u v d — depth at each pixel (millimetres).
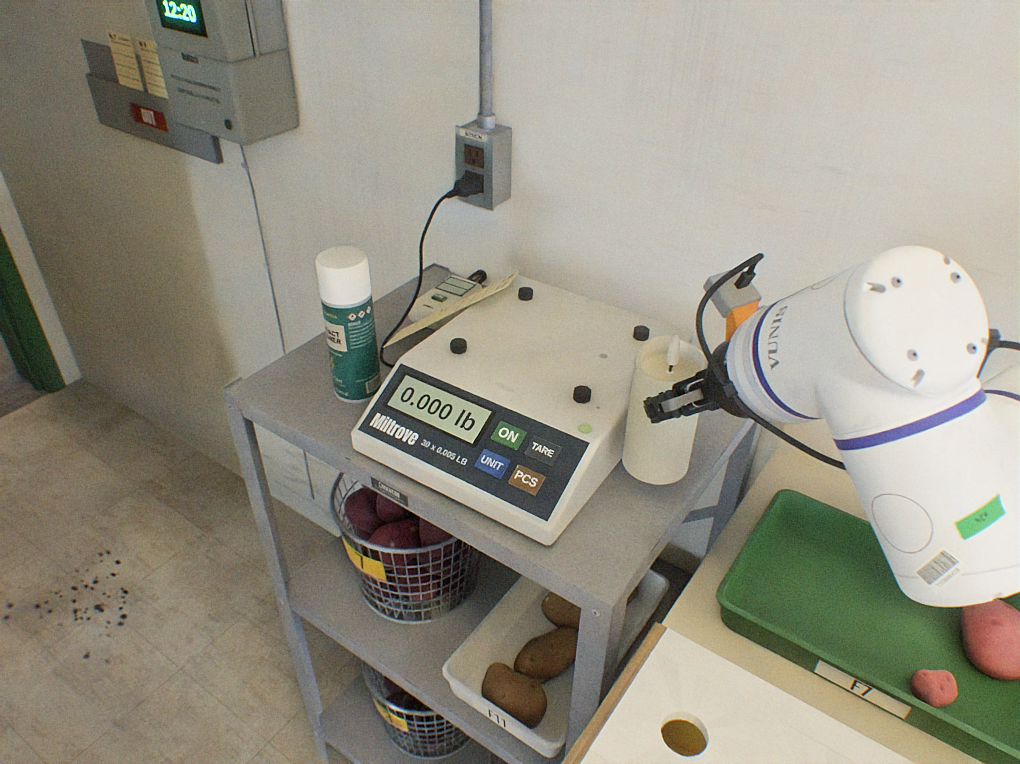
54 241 2290
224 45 1222
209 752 1657
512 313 1063
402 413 935
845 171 893
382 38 1195
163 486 2297
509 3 1039
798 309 551
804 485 1050
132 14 1533
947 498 493
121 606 1954
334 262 942
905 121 832
